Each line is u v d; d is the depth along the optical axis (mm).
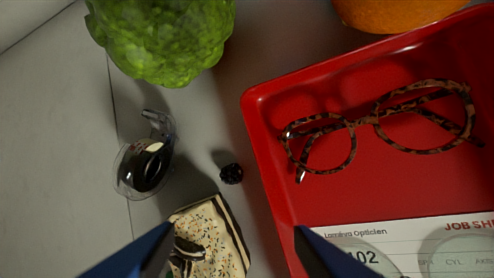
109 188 309
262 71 219
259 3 223
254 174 219
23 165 410
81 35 348
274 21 216
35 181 391
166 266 262
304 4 204
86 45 341
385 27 124
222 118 237
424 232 156
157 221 270
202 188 244
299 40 205
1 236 438
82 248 329
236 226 218
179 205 257
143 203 281
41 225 378
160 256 70
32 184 395
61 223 354
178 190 258
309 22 202
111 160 309
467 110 135
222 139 236
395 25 120
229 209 222
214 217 194
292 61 207
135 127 291
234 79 232
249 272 218
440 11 107
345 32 189
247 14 228
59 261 353
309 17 202
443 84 139
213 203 206
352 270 56
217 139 238
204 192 243
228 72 235
